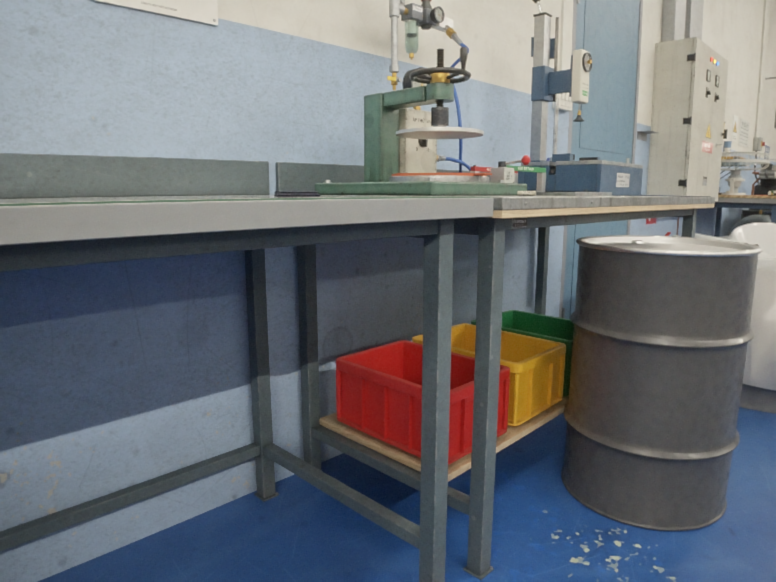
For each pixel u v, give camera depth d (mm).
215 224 599
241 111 1401
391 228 876
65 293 1156
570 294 2893
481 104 2125
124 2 1154
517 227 1145
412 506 1509
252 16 1386
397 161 1477
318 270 1651
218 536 1365
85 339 1198
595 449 1457
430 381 1018
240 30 1368
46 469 1168
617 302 1360
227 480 1511
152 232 550
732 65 4712
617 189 1773
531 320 2174
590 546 1324
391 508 1499
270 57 1440
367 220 762
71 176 1119
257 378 1470
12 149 1050
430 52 1881
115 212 521
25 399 1123
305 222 686
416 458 1399
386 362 1721
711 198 2007
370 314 1833
